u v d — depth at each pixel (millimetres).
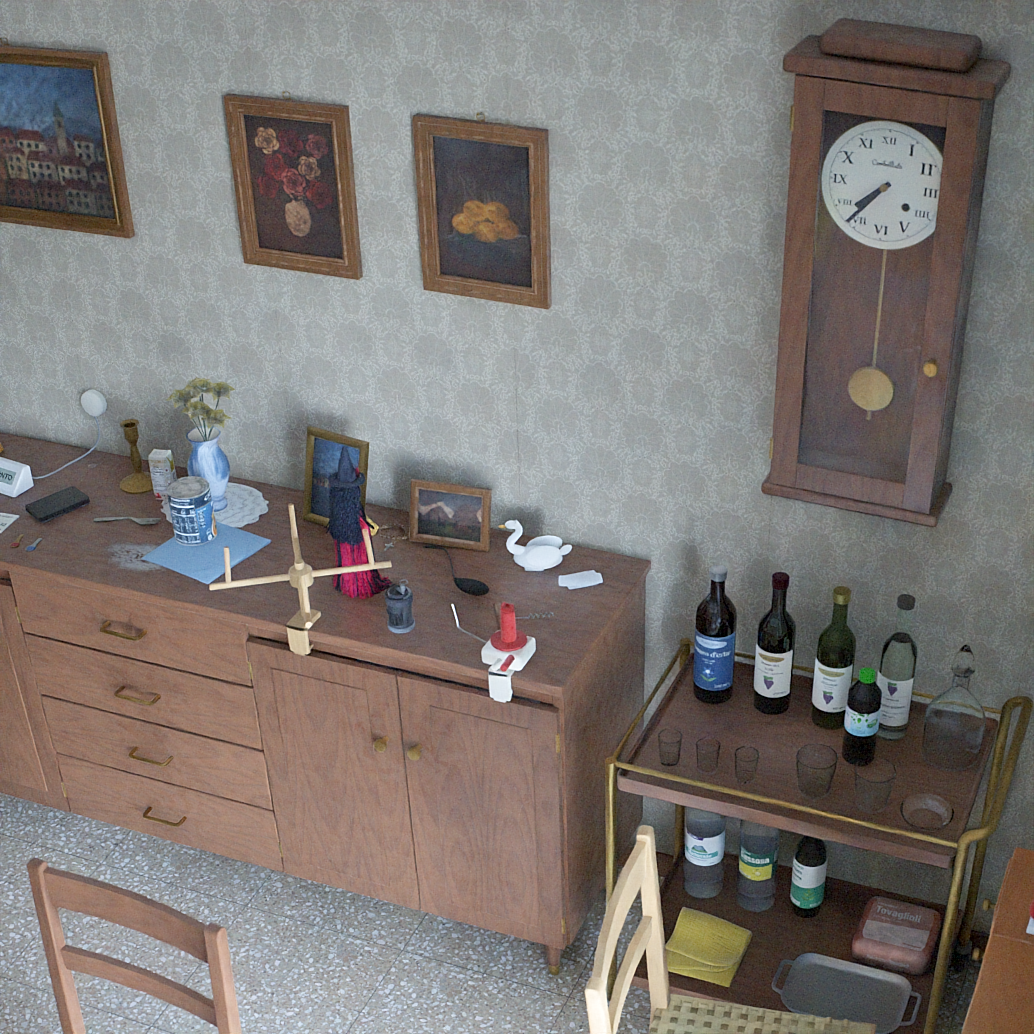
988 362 2857
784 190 2783
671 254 2922
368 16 2816
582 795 3286
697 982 3384
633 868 2641
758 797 2969
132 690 3376
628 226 2915
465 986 3573
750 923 3524
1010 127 2596
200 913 3712
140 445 3589
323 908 3742
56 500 3415
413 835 3364
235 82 2974
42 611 3321
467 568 3281
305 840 3478
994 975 2587
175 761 3467
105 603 3246
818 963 3431
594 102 2791
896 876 3647
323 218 3088
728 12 2623
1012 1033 2493
